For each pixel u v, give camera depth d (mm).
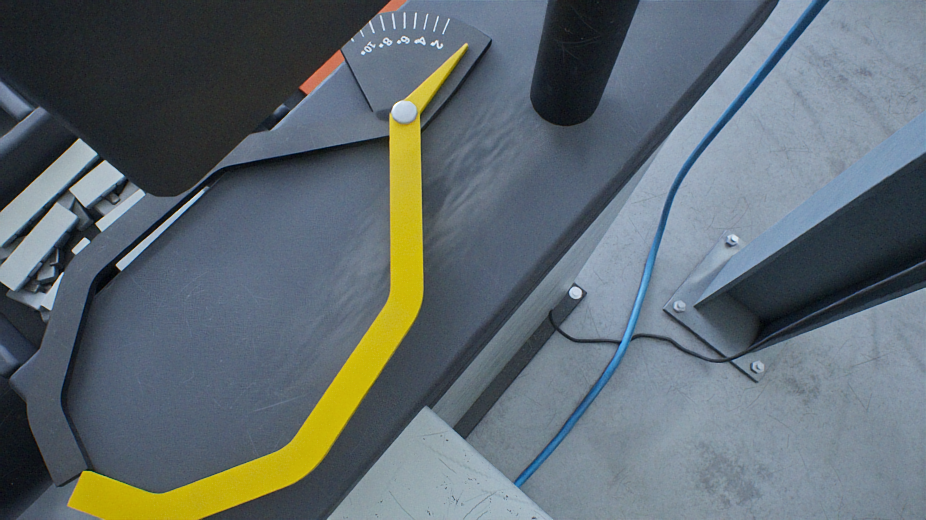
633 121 398
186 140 181
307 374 355
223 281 370
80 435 346
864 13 1458
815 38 1441
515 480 1169
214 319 364
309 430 334
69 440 339
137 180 191
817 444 1192
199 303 366
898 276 679
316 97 404
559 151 393
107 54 116
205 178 382
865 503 1162
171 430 347
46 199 412
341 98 404
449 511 353
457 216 381
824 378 1226
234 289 369
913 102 1394
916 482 1173
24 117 403
